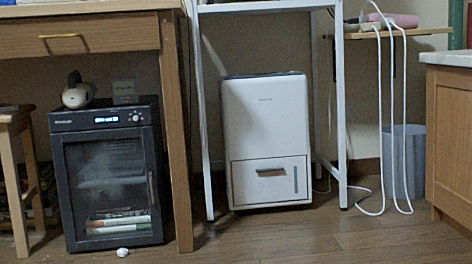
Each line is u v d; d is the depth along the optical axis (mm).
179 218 1456
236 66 2008
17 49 1310
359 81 2070
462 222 1370
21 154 1993
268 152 1693
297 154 1704
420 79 2094
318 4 1598
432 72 1476
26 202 1576
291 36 2006
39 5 1282
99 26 1319
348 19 1874
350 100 2072
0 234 1730
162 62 1365
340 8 1607
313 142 2101
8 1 1451
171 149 1414
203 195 2017
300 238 1534
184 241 1471
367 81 2073
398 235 1511
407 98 2104
